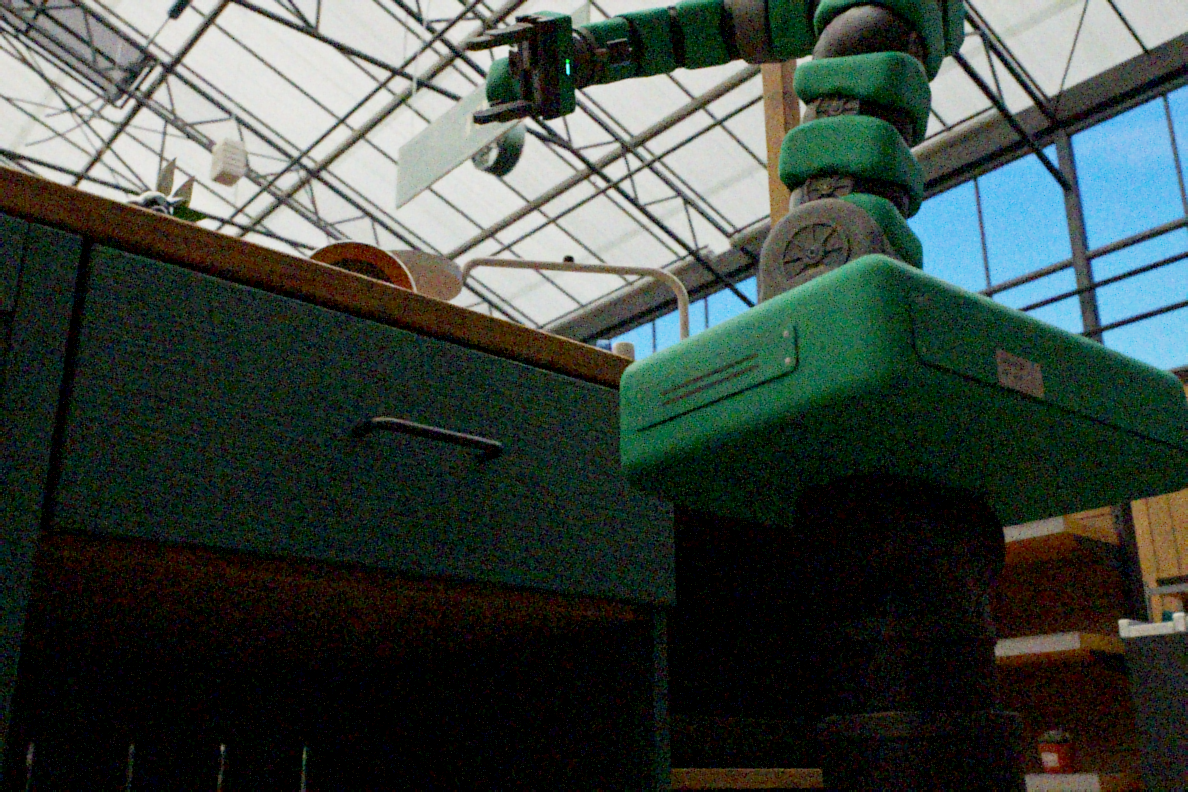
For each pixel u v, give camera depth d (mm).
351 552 886
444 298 1971
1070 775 2604
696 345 792
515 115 1265
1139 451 813
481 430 999
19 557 725
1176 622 2606
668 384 806
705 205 10115
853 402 674
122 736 1343
